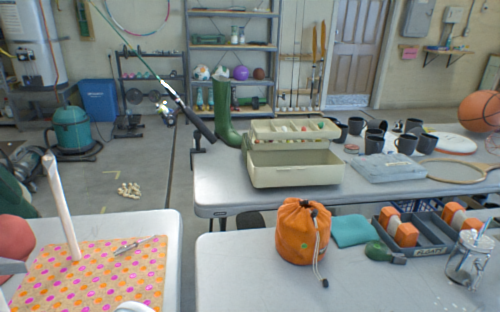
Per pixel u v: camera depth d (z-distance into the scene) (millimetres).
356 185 1283
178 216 1059
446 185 1304
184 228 2191
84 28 3829
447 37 4632
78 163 3030
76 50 3942
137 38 3999
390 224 967
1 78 3538
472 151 1593
